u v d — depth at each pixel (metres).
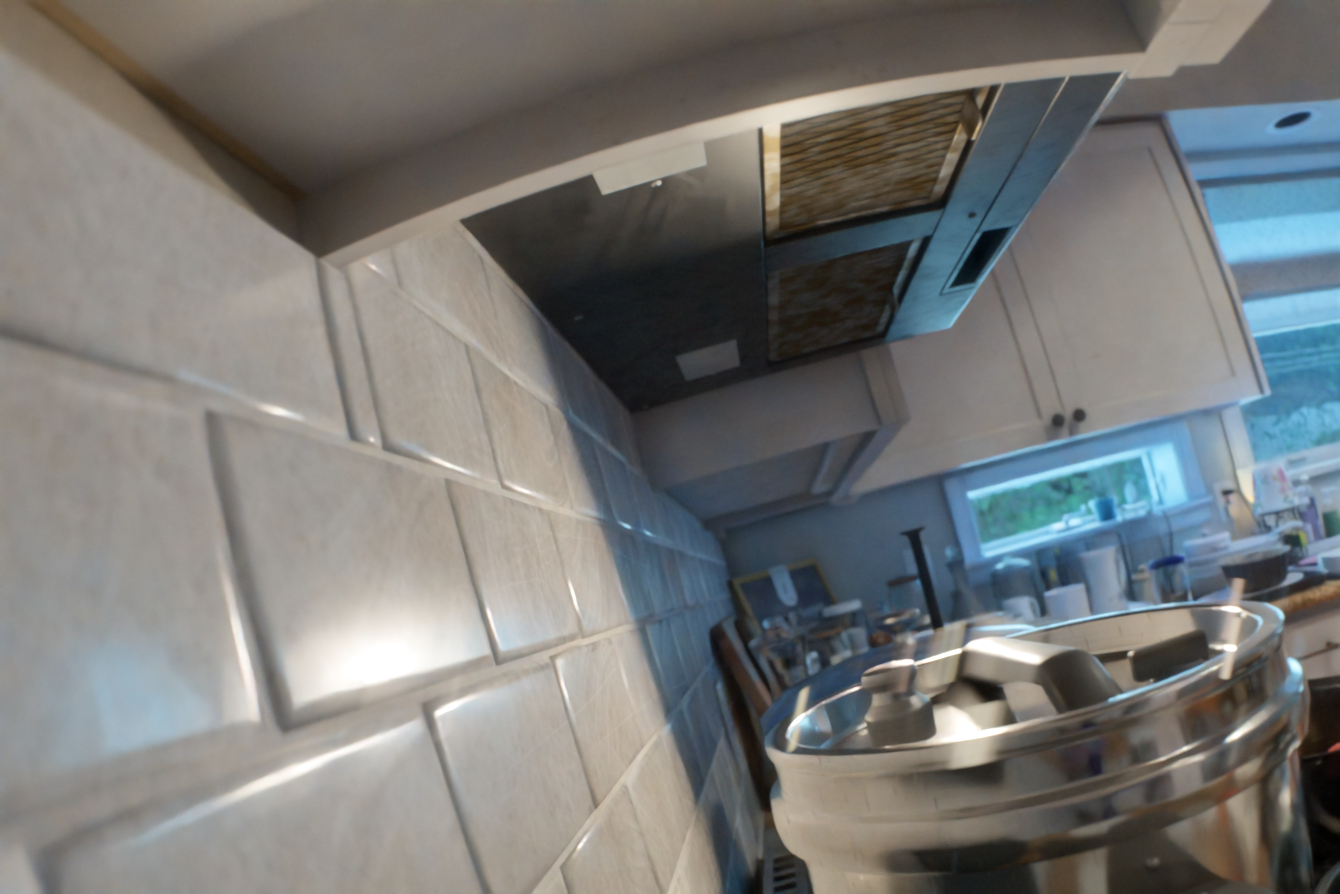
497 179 0.240
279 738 0.173
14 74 0.111
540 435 0.504
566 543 0.498
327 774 0.186
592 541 0.576
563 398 0.606
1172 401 1.942
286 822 0.164
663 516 1.068
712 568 1.713
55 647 0.111
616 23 0.205
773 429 1.017
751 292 0.687
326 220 0.243
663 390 0.940
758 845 1.109
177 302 0.159
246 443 0.182
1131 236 1.911
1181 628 0.436
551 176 0.244
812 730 0.454
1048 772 0.287
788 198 0.529
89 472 0.125
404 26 0.177
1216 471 2.264
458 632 0.293
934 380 1.972
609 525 0.671
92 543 0.124
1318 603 1.662
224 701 0.155
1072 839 0.281
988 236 0.724
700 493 1.399
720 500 1.587
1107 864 0.287
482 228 0.440
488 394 0.408
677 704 0.769
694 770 0.752
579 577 0.507
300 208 0.242
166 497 0.148
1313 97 1.804
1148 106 1.842
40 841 0.100
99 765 0.115
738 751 1.120
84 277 0.127
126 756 0.123
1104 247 1.918
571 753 0.391
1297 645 1.685
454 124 0.233
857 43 0.231
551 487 0.497
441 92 0.213
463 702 0.281
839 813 0.339
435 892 0.222
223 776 0.150
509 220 0.441
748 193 0.493
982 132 0.464
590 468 0.645
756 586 2.127
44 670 0.107
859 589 2.341
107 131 0.135
